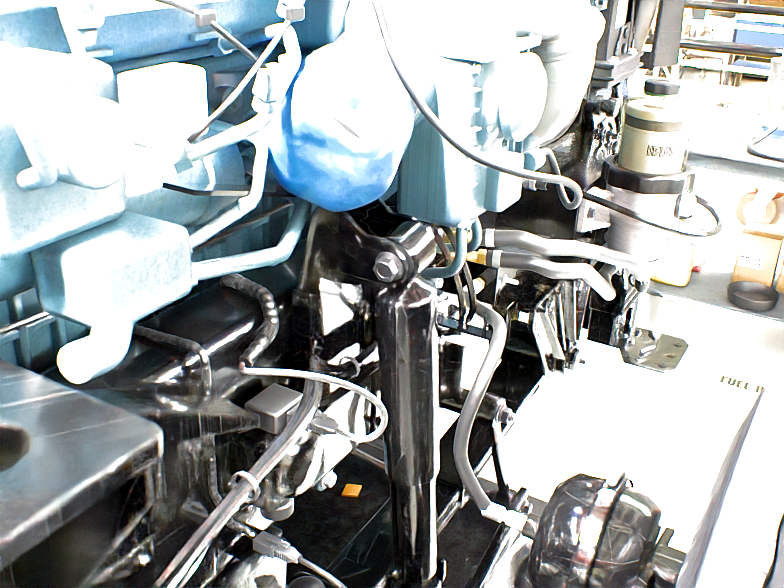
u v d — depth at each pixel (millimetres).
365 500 1895
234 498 710
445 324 1116
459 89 982
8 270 715
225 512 698
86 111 640
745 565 676
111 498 584
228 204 967
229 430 787
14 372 608
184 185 818
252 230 1139
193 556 669
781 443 786
